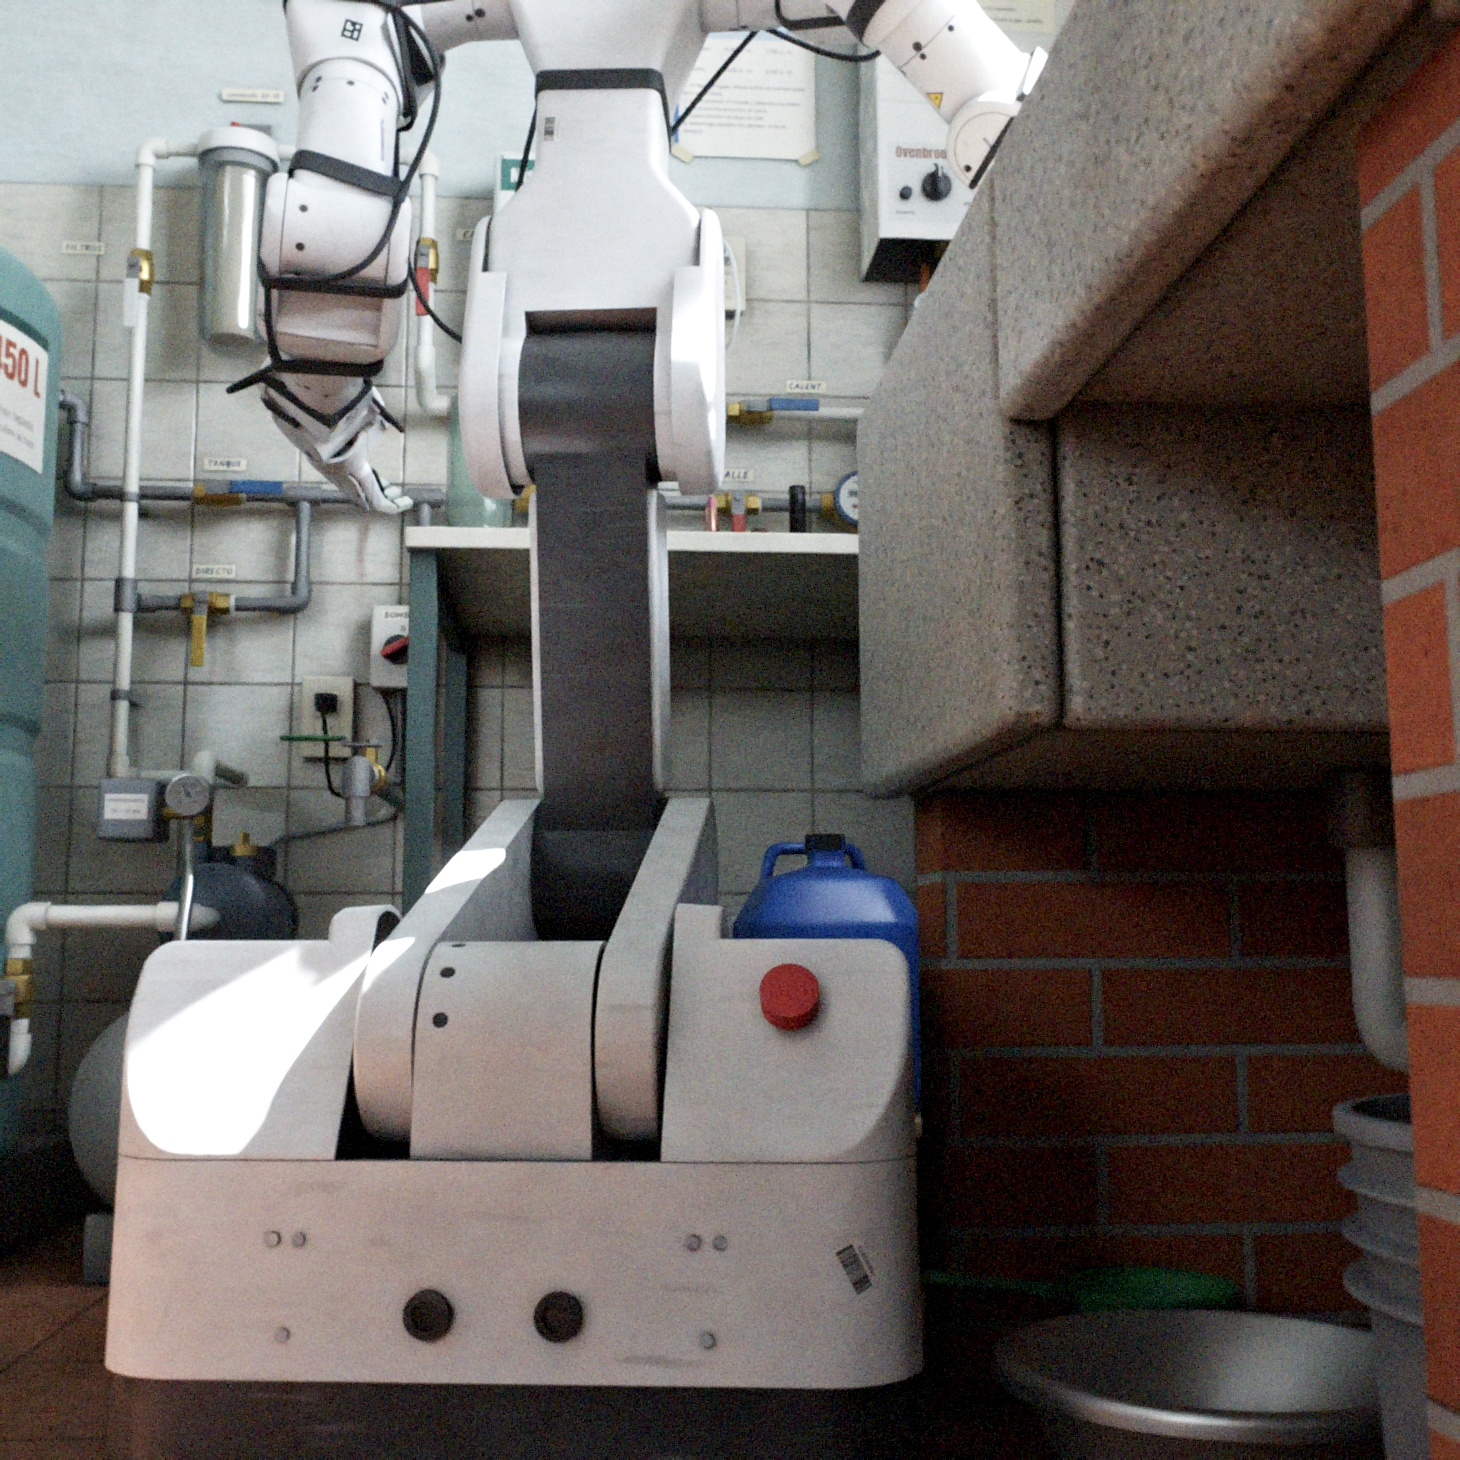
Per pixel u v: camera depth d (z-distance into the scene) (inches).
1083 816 58.11
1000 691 40.99
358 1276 40.91
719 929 44.59
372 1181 41.24
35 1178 85.01
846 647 98.59
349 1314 40.79
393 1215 41.08
